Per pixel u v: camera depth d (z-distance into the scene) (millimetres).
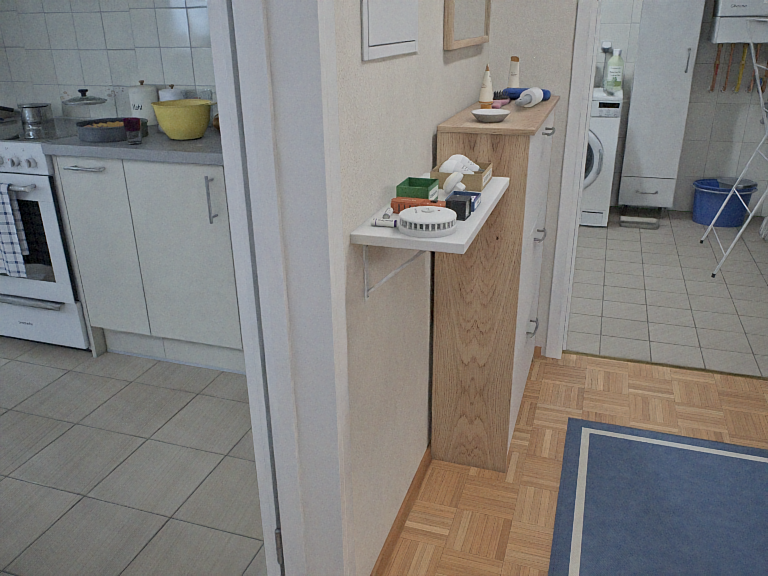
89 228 2532
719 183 4362
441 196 1470
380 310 1470
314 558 1406
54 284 2655
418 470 2006
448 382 1993
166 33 2752
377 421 1545
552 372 2625
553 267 2591
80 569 1712
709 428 2258
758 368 2640
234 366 2643
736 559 1708
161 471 2079
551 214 2527
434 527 1837
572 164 2422
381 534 1693
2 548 1784
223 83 1102
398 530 1805
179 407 2421
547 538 1793
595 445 2167
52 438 2252
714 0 4214
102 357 2788
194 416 2365
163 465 2107
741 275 3568
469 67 2084
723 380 2552
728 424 2279
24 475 2069
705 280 3508
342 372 1243
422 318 1858
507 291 1823
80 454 2166
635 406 2390
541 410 2374
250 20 997
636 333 2936
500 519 1863
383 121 1345
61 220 2565
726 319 3059
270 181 1088
